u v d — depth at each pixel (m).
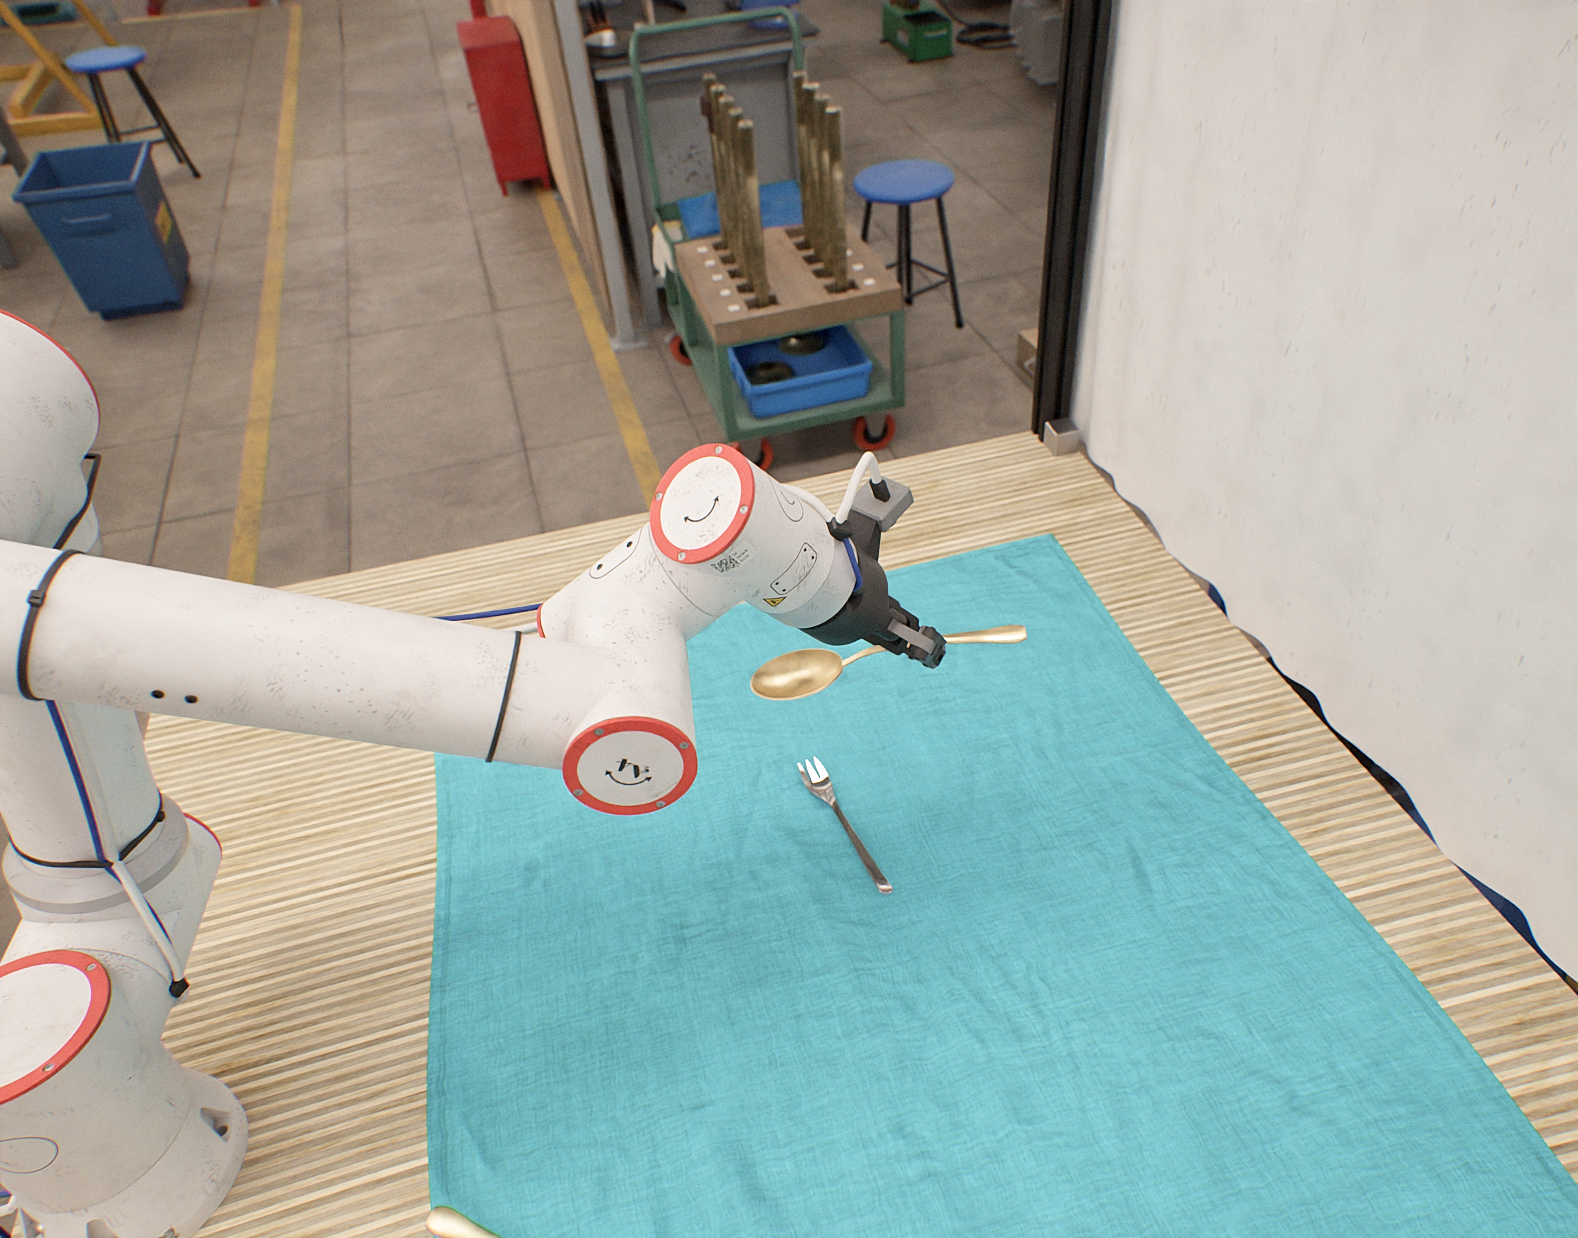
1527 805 1.000
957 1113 0.936
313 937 1.115
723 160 3.004
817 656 1.013
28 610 0.586
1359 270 1.041
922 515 1.566
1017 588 1.432
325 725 0.642
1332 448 1.127
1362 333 1.056
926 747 1.239
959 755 1.227
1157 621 1.367
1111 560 1.461
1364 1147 0.900
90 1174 0.850
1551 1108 0.917
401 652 0.644
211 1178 0.923
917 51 6.021
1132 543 1.484
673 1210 0.897
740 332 2.924
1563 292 0.857
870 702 1.298
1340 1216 0.865
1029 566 1.463
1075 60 1.357
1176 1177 0.890
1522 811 1.007
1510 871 1.041
